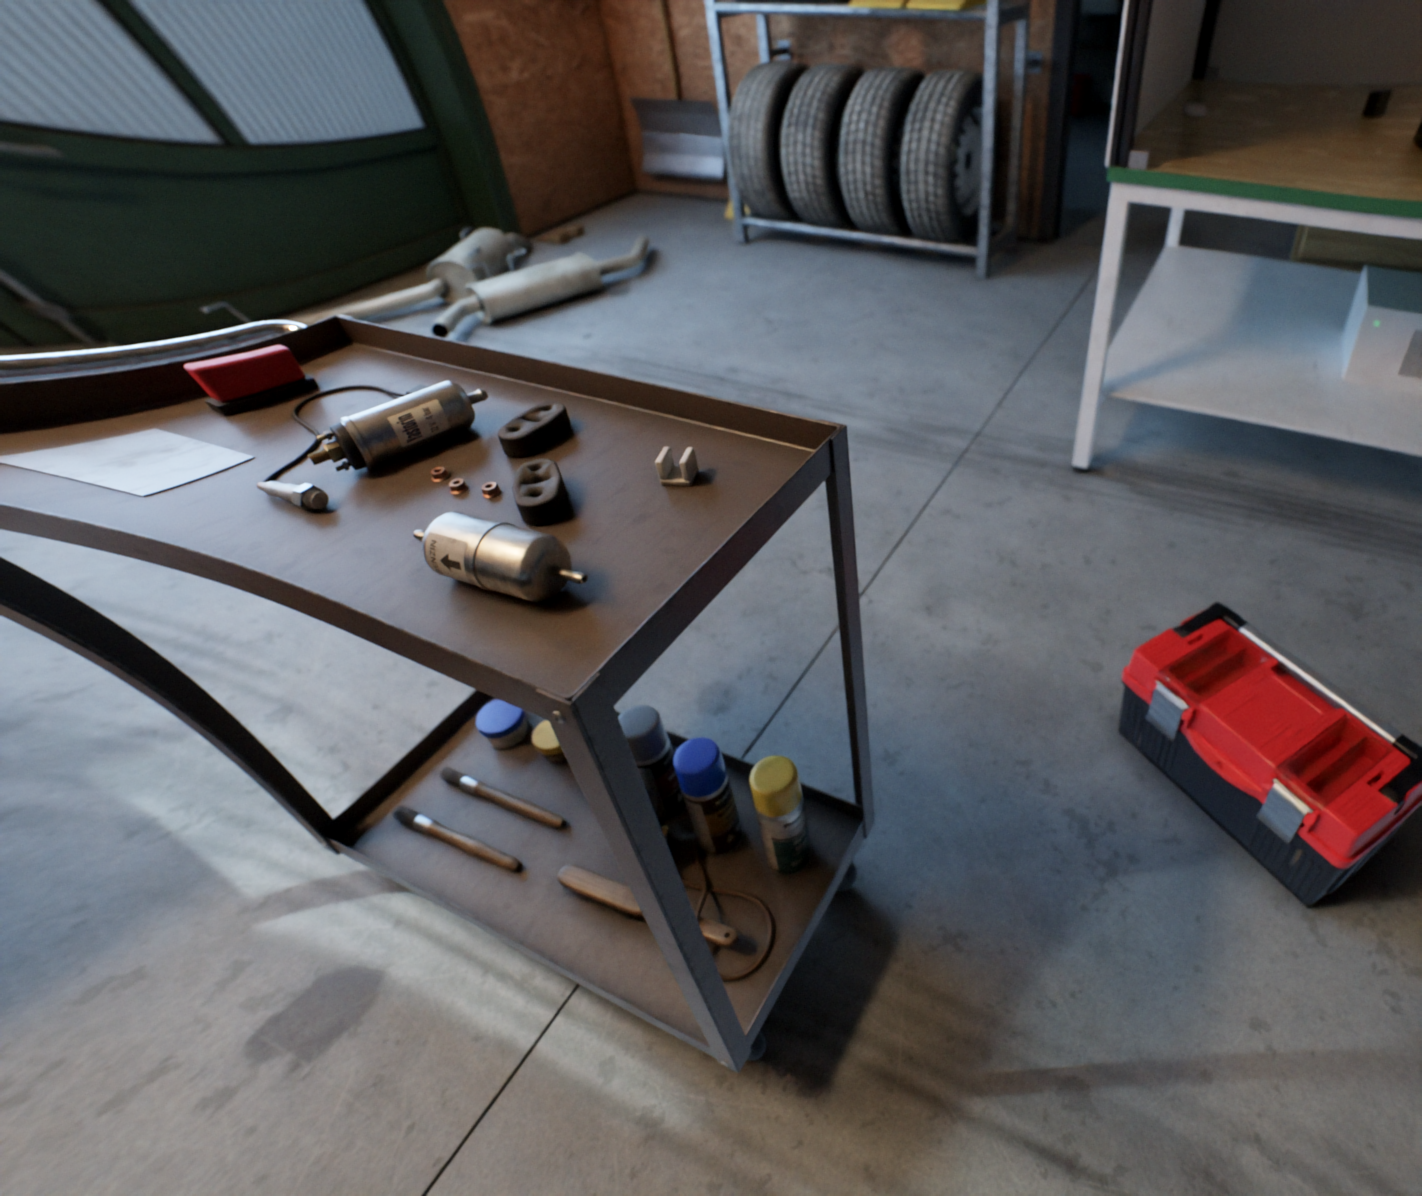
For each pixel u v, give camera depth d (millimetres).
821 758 1457
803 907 1106
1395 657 1628
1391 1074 1053
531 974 1159
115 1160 1074
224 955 1210
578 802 1239
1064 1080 1045
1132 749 1464
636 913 1067
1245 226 3786
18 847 1383
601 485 755
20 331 2662
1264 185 1579
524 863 1158
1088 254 3485
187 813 1391
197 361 898
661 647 584
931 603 1774
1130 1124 1005
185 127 2834
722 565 632
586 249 3637
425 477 771
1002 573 1850
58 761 1498
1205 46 2496
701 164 4003
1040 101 3270
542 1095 1040
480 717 1306
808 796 1234
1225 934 1195
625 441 817
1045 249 3543
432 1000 1133
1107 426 2357
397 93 3286
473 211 3634
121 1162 1072
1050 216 3524
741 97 3185
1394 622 1707
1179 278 2634
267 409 882
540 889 1126
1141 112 1884
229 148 2893
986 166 2999
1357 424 1901
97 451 802
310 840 1334
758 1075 1055
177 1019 1161
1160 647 1357
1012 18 2824
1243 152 1785
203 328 2901
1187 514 2017
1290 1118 1013
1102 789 1399
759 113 3157
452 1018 1114
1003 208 3600
